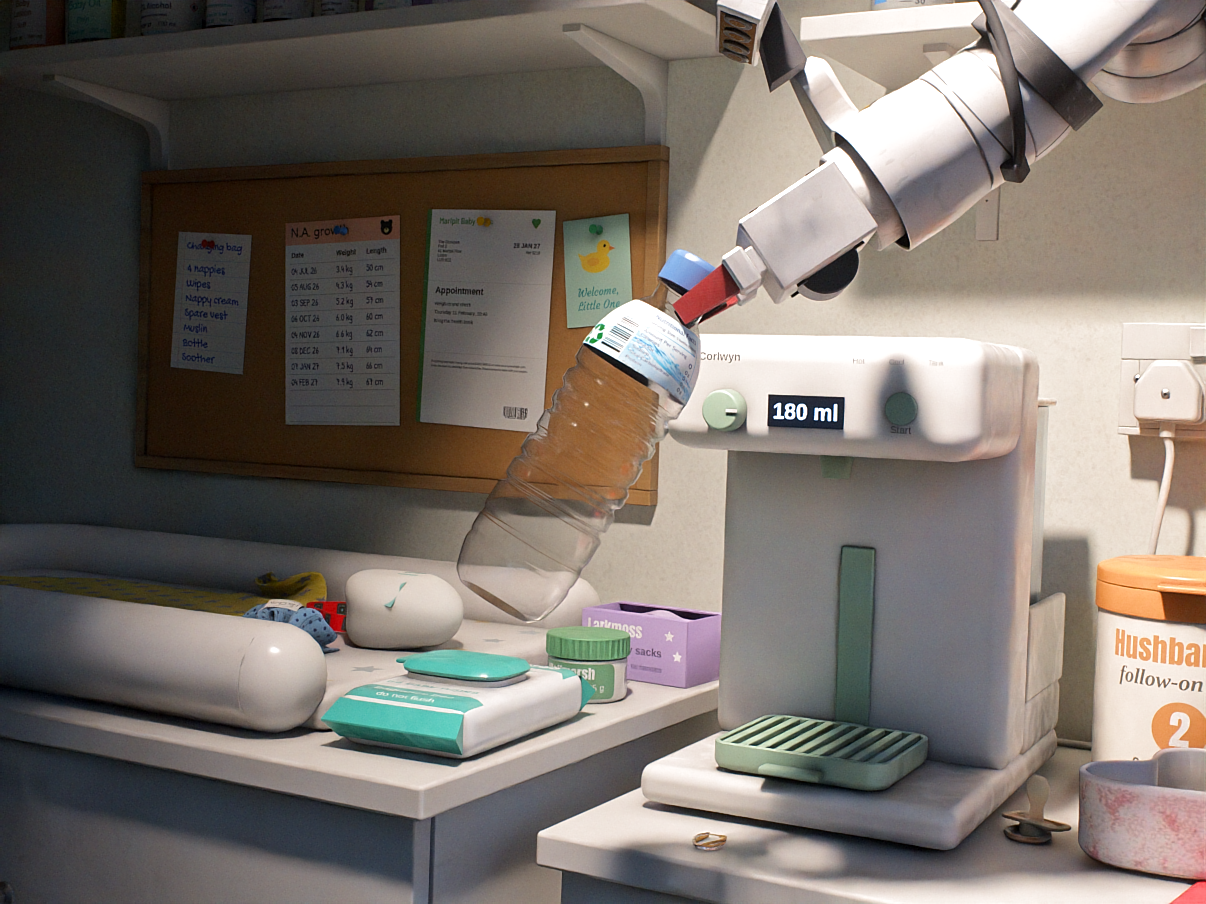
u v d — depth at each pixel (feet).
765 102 4.543
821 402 3.171
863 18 3.709
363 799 3.153
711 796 3.257
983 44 2.614
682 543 4.698
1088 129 4.097
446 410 5.053
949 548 3.416
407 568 4.797
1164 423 3.843
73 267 5.945
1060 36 2.548
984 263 4.237
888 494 3.477
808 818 3.161
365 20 4.430
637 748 3.956
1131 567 3.482
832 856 3.046
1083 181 4.105
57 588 4.878
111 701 3.660
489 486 4.965
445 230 5.043
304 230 5.330
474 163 4.973
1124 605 3.469
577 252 4.803
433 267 5.069
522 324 4.906
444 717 3.279
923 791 3.180
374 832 3.190
